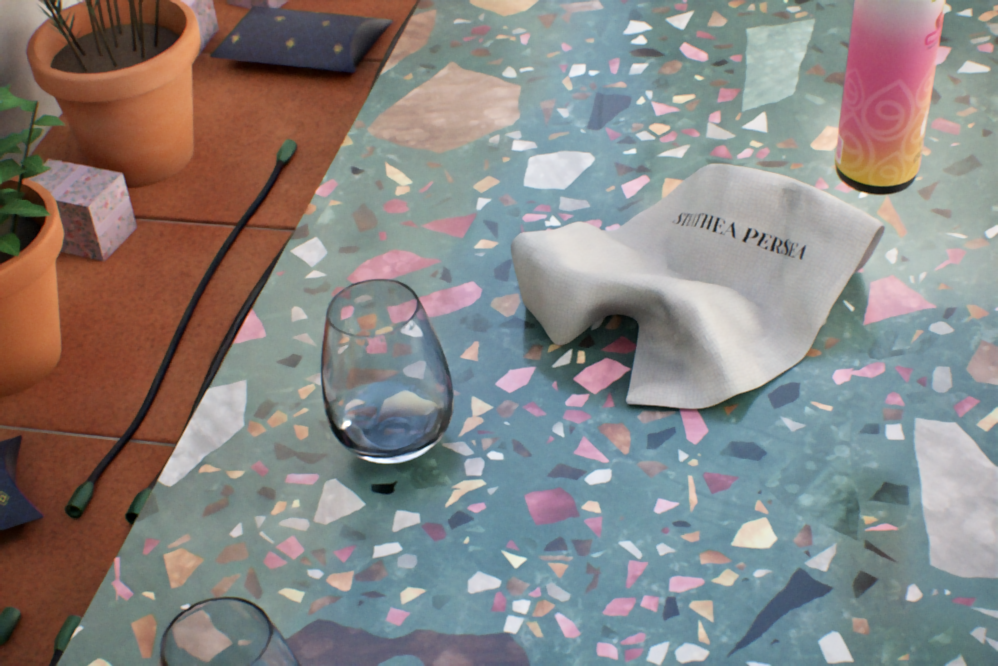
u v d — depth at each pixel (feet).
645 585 3.838
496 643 3.759
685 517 3.973
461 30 5.599
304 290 4.705
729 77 5.258
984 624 3.672
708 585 3.821
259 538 4.052
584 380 4.340
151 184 5.842
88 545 4.650
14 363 5.052
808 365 4.302
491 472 4.137
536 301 4.440
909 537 3.866
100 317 5.351
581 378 4.346
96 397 5.082
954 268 4.517
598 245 4.542
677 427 4.188
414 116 5.265
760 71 5.265
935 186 4.775
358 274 4.733
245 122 6.062
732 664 3.658
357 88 6.152
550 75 5.358
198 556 4.028
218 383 4.462
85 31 5.870
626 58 5.387
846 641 3.674
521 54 5.461
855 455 4.065
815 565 3.833
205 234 5.610
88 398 5.082
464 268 4.709
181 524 4.109
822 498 3.976
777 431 4.146
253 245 5.543
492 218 4.859
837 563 3.832
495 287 4.638
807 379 4.266
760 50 5.349
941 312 4.398
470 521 4.028
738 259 4.513
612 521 3.986
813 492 3.992
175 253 5.551
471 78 5.388
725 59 5.331
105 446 4.925
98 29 5.548
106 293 5.435
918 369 4.255
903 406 4.167
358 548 3.999
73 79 5.504
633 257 4.586
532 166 5.021
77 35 5.856
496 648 3.749
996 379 4.204
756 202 4.502
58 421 5.021
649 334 4.422
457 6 5.709
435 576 3.915
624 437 4.180
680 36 5.450
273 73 6.276
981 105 5.030
